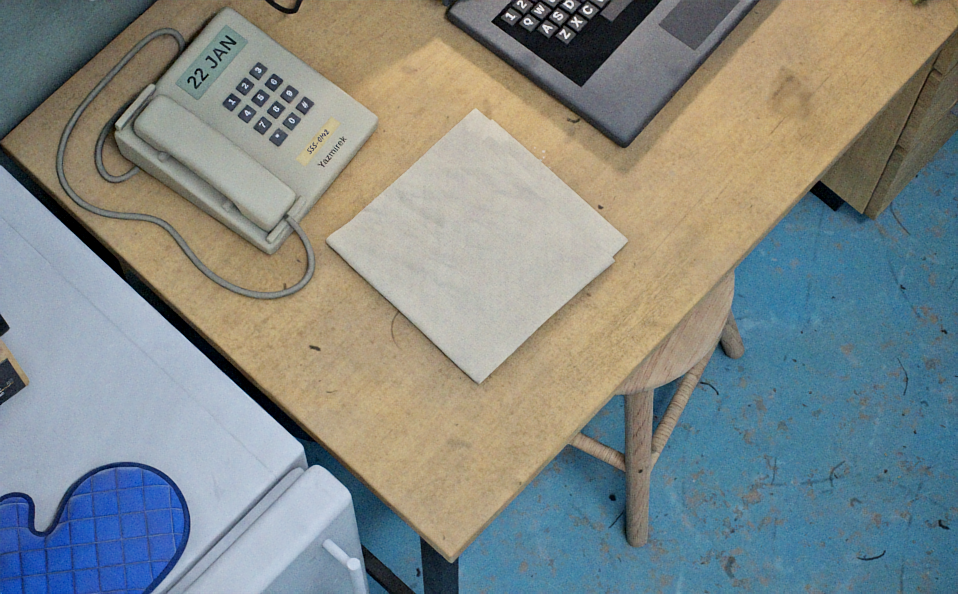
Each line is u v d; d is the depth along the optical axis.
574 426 1.891
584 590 2.592
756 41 2.044
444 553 1.851
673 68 2.005
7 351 1.754
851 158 2.616
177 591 1.755
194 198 1.947
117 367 1.816
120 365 1.817
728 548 2.613
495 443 1.884
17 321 1.833
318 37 2.045
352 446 1.883
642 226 1.967
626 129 1.980
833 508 2.633
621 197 1.978
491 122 2.006
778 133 2.005
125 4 2.028
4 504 1.742
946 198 2.801
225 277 1.946
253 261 1.952
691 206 1.975
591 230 1.962
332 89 1.984
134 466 1.763
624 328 1.927
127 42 2.043
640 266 1.951
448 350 1.908
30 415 1.799
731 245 1.960
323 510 1.772
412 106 2.015
